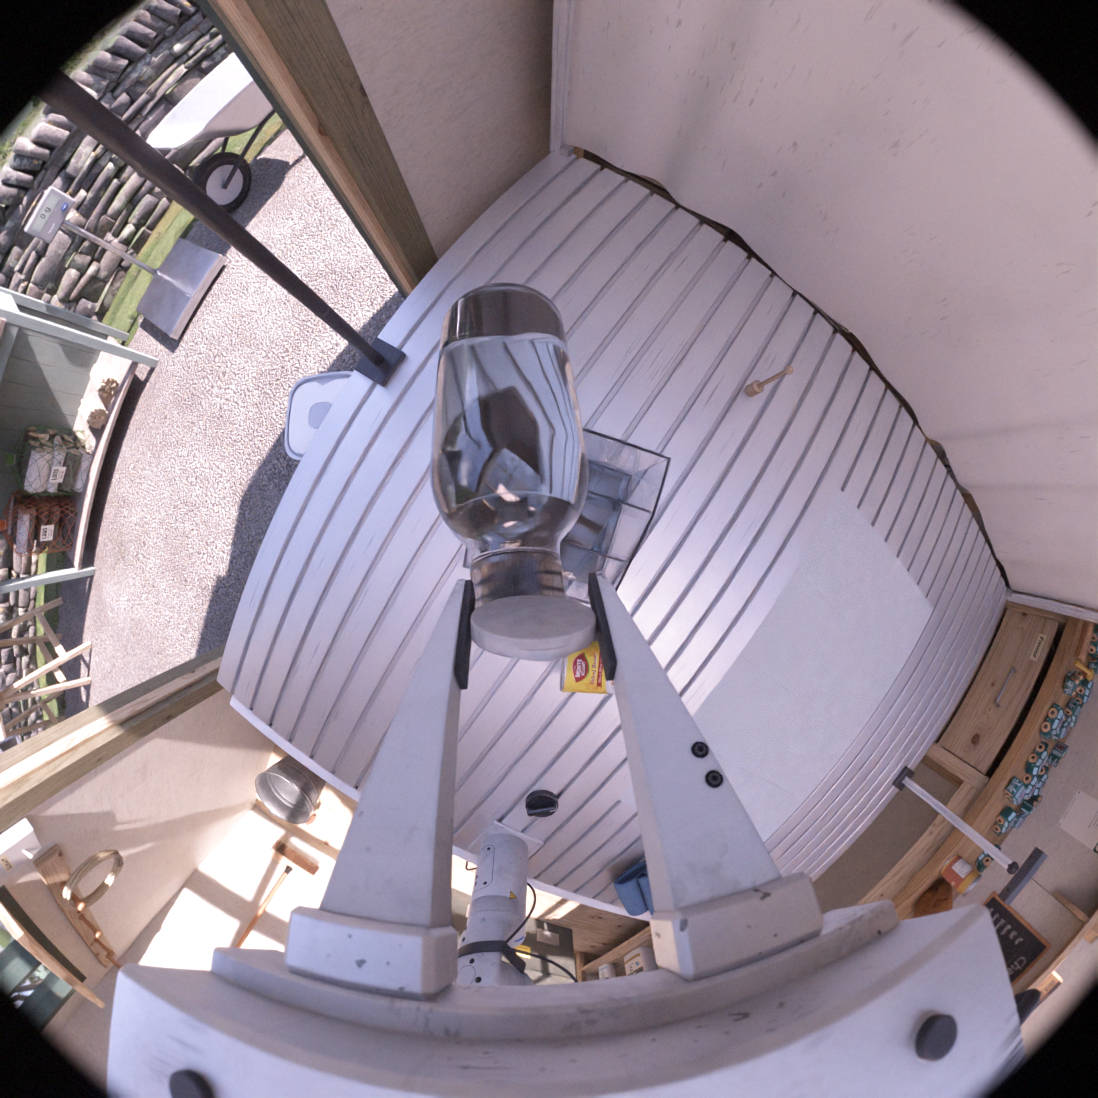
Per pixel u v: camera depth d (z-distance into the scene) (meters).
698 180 0.387
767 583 0.541
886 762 0.603
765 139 0.260
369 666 0.551
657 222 0.462
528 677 0.554
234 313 1.102
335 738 0.569
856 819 0.625
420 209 0.444
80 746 0.299
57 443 0.829
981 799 0.474
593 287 0.480
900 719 0.588
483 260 0.471
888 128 0.137
